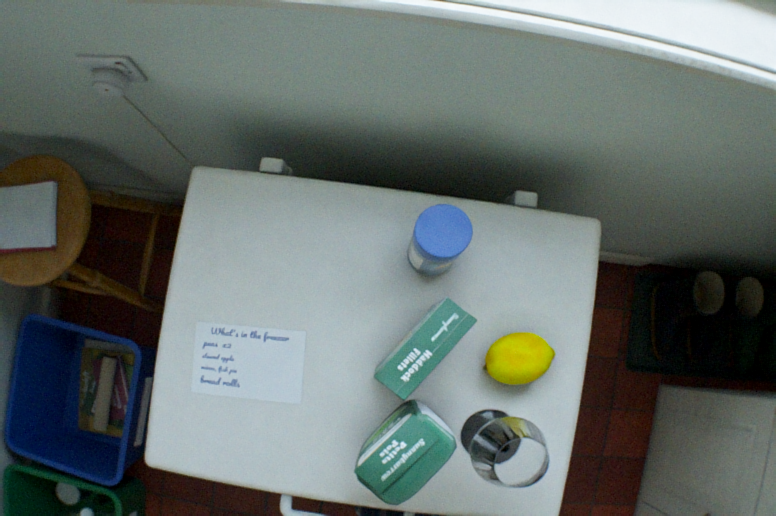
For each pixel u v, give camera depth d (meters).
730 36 0.553
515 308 0.906
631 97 0.700
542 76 0.691
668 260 1.694
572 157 0.959
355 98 0.847
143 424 1.560
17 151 1.396
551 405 0.883
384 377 0.703
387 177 1.248
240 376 0.887
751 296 1.523
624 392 1.714
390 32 0.640
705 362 1.724
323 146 1.093
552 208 1.305
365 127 0.964
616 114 0.760
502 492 0.862
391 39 0.657
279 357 0.892
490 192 1.251
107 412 1.623
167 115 1.011
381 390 0.886
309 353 0.894
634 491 1.664
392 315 0.904
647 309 1.751
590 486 1.668
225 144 1.153
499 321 0.903
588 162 0.969
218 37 0.694
